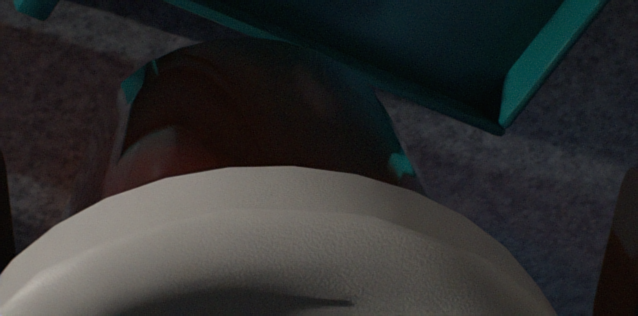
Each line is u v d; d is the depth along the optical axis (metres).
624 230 0.102
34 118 0.323
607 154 0.372
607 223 0.384
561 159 0.369
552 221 0.379
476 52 0.331
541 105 0.359
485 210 0.371
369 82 0.312
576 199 0.377
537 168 0.368
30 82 0.318
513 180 0.368
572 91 0.359
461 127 0.355
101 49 0.318
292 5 0.312
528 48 0.333
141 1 0.315
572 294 0.394
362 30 0.319
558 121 0.363
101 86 0.323
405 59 0.326
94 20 0.314
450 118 0.353
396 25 0.321
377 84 0.313
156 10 0.317
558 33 0.325
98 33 0.316
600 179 0.376
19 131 0.323
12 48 0.313
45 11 0.284
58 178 0.332
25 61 0.315
